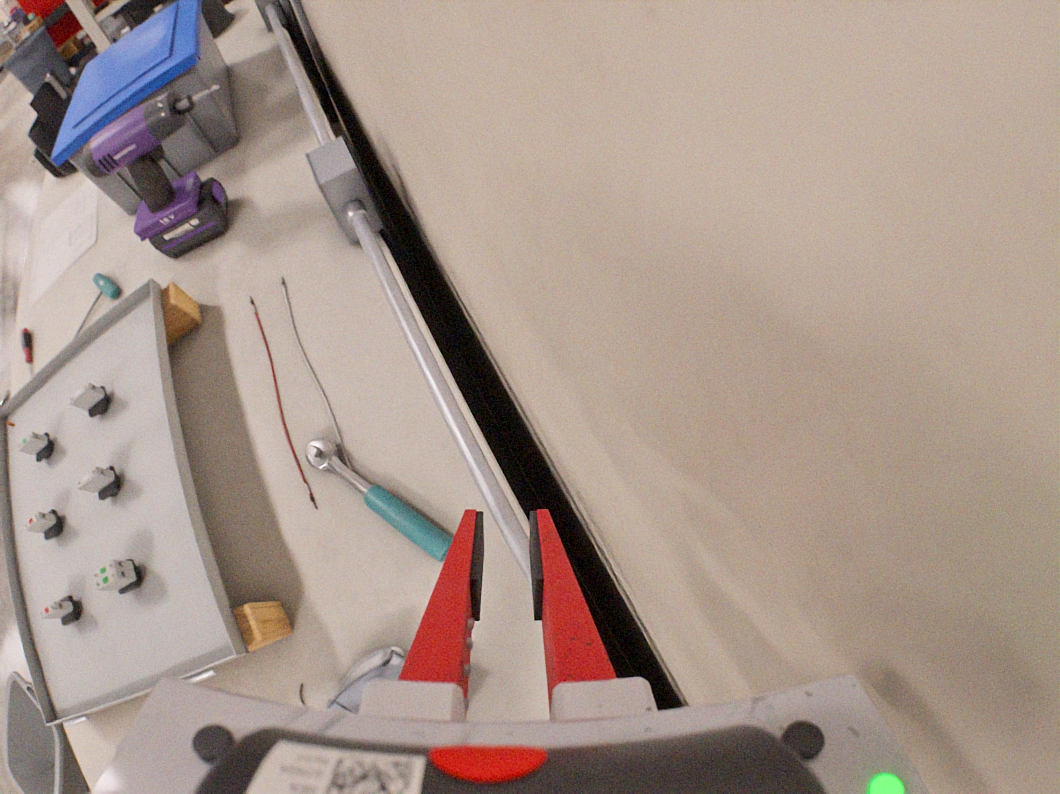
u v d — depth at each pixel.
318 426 0.494
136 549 0.394
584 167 0.110
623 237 0.111
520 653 0.414
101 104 0.456
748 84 0.051
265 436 0.494
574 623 0.094
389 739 0.050
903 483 0.058
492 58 0.120
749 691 0.185
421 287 1.586
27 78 2.129
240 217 0.602
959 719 0.053
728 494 0.125
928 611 0.059
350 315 0.534
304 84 0.599
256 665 0.415
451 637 0.089
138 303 0.492
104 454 0.430
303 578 0.444
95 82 0.492
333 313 0.537
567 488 0.482
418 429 0.487
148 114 0.386
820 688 0.054
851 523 0.075
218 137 0.627
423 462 0.476
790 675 0.131
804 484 0.086
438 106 0.205
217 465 0.486
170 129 0.416
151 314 0.484
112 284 0.571
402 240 1.367
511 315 0.306
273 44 0.778
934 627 0.058
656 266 0.104
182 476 0.402
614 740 0.051
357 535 0.456
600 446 0.249
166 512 0.406
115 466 0.424
